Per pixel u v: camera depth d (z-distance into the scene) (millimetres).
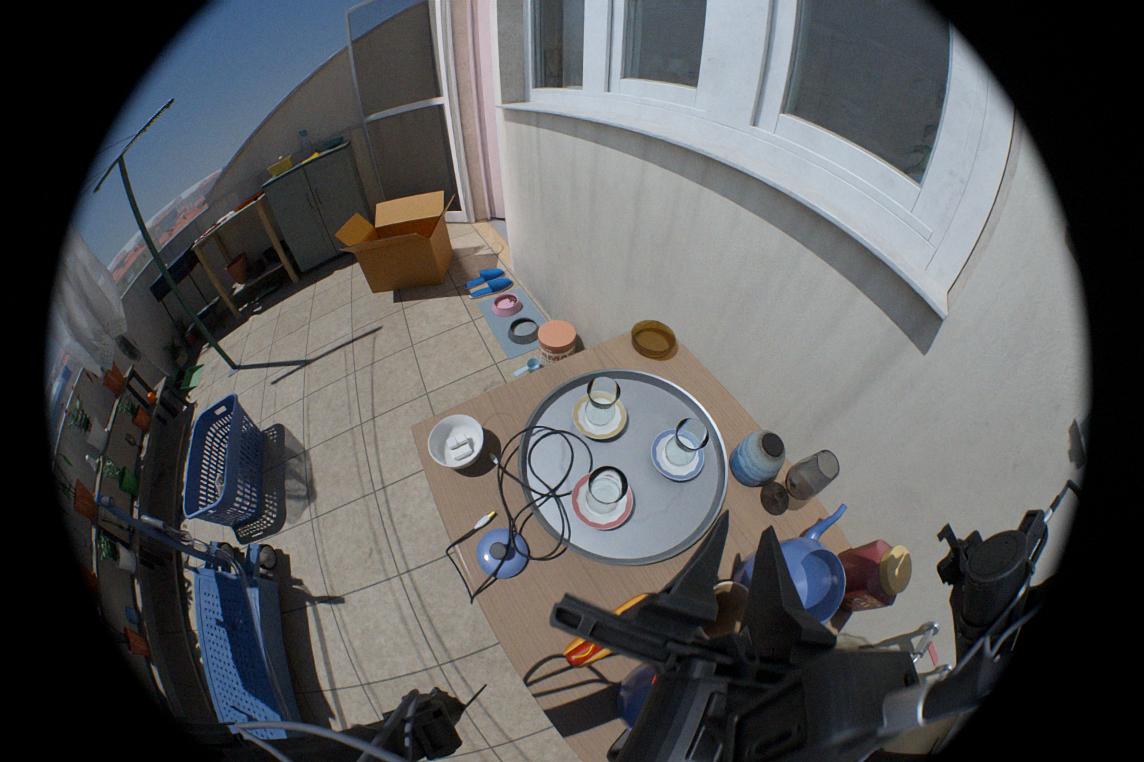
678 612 100
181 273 1061
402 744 137
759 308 515
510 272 1795
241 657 365
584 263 1033
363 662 619
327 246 1885
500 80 903
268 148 1242
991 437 144
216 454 990
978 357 160
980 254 123
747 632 121
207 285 1530
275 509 895
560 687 304
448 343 1446
